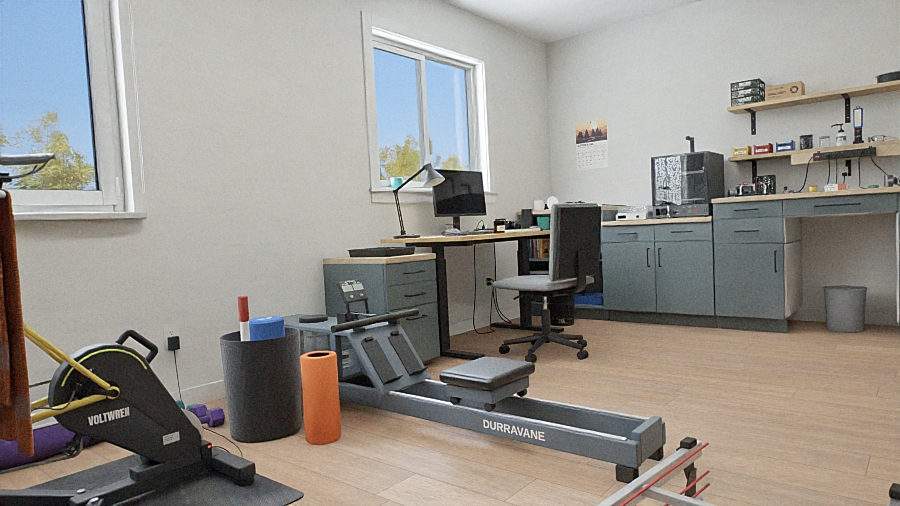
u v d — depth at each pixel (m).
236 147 2.981
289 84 3.227
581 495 1.686
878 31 3.810
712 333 3.896
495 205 4.738
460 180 4.091
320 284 3.385
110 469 2.041
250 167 3.041
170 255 2.721
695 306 4.076
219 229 2.908
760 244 3.786
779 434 2.073
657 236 4.210
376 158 3.707
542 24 4.842
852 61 3.910
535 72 5.221
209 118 2.870
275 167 3.157
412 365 2.568
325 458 2.060
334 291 3.327
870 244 3.920
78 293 2.428
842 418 2.201
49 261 2.349
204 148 2.850
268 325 2.334
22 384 0.941
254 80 3.061
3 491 1.755
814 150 3.881
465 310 4.430
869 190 3.380
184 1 2.776
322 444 2.198
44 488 1.907
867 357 3.075
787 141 4.185
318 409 2.187
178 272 2.750
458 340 4.089
